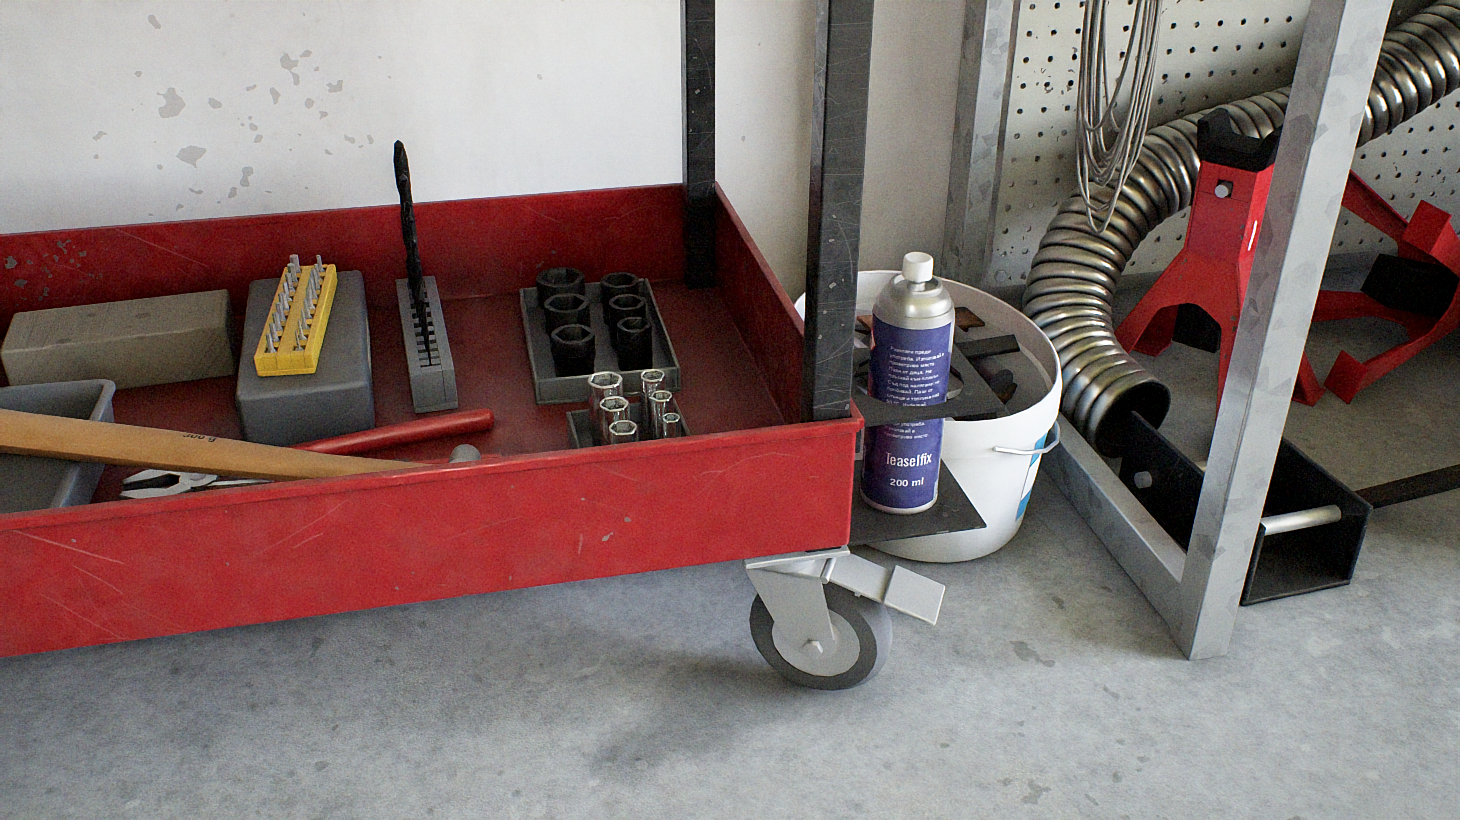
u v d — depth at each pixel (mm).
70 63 1139
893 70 1309
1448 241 1223
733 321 1112
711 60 1069
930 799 835
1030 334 1116
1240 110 1236
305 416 919
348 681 928
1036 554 1062
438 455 927
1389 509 1119
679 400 996
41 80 1140
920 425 847
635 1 1219
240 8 1147
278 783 845
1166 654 957
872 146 1345
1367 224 1431
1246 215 1151
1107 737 884
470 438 947
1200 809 829
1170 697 918
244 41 1161
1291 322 816
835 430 794
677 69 1260
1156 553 989
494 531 780
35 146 1166
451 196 1273
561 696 916
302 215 1083
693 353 1063
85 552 727
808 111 1311
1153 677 935
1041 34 1237
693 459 786
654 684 927
